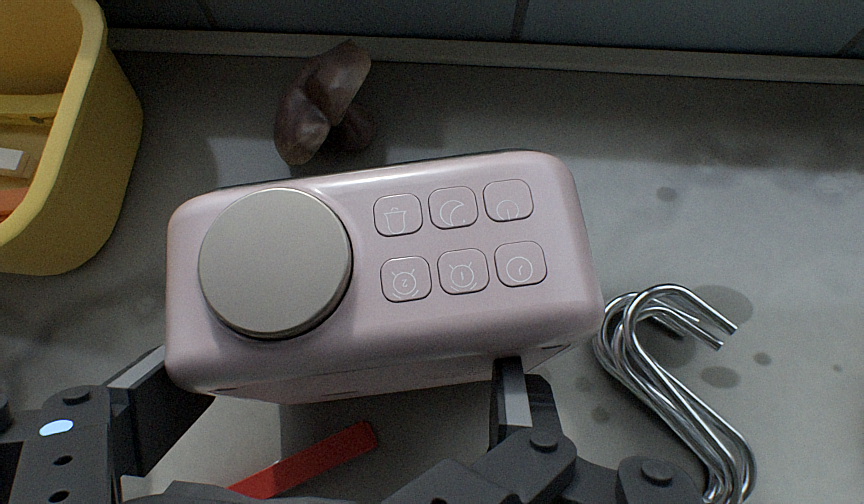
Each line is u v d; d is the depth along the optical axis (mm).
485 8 242
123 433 116
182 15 264
